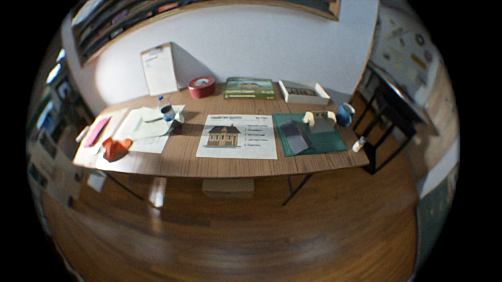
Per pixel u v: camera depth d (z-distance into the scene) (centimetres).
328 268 63.5
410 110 41.6
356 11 30.0
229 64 69.2
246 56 65.5
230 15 46.2
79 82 47.1
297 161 43.6
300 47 59.3
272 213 100.4
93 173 45.7
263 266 73.6
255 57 66.1
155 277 58.5
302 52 61.6
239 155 45.4
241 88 65.2
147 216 94.1
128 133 53.3
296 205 103.1
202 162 44.0
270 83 68.7
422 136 77.3
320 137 49.5
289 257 76.4
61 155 66.8
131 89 72.2
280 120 55.2
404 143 61.4
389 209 80.2
